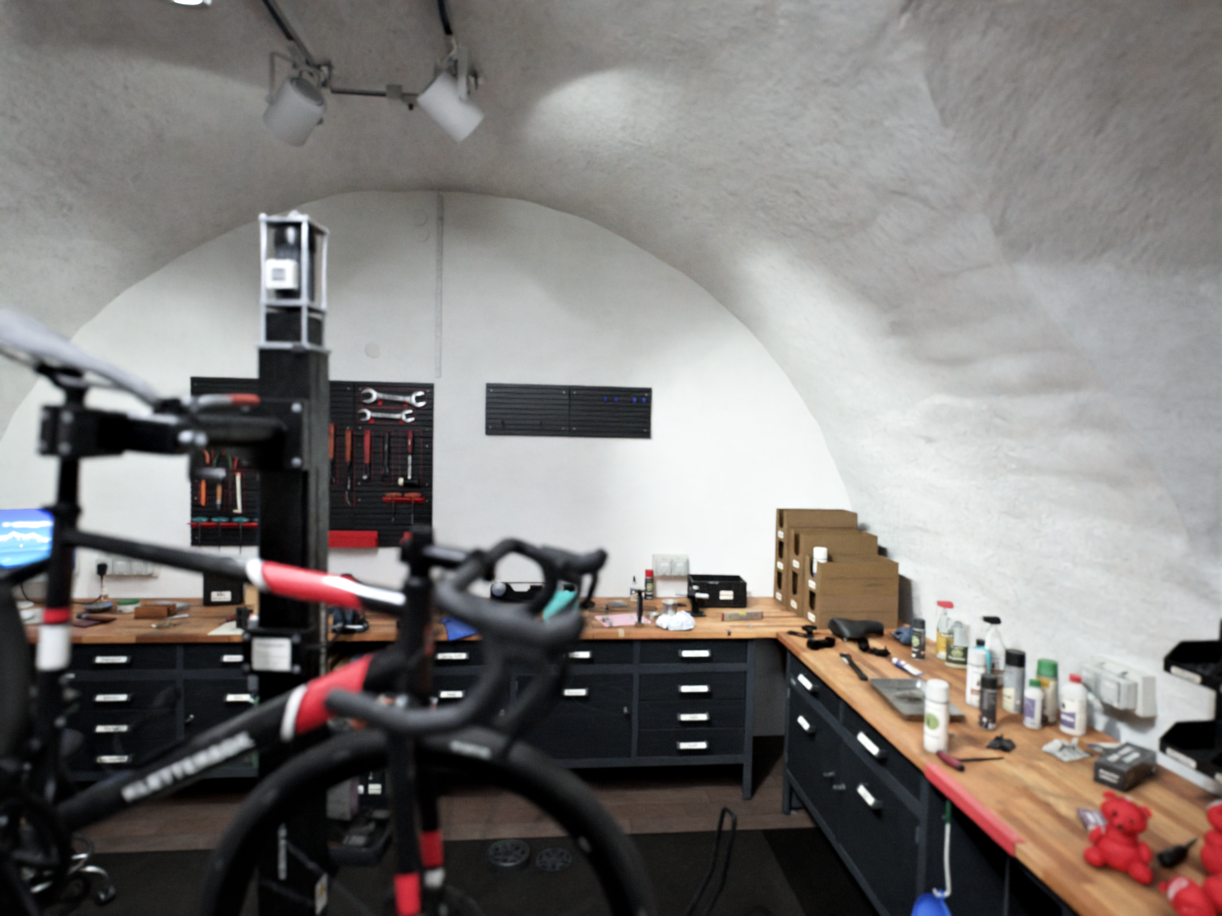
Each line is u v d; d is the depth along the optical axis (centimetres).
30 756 96.8
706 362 385.5
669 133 241.5
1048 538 233.6
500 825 301.9
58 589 97.6
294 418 149.7
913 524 325.6
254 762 189.4
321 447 160.5
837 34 158.9
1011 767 192.3
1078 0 135.2
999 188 172.5
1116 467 193.1
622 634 315.0
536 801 96.2
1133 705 206.5
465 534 376.7
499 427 372.9
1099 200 168.9
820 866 277.8
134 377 96.7
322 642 163.3
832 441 382.8
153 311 356.1
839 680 258.6
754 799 328.0
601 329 379.1
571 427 376.8
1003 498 249.6
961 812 182.0
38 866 94.4
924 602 335.6
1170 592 191.9
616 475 383.4
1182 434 179.4
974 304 210.1
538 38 211.6
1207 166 157.3
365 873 266.7
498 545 104.9
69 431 94.9
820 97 183.8
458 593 76.7
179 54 221.4
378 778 313.1
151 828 294.0
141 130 254.1
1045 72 149.2
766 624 333.7
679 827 303.3
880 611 329.7
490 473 376.5
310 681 157.8
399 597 95.0
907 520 330.2
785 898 257.5
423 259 368.1
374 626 316.0
